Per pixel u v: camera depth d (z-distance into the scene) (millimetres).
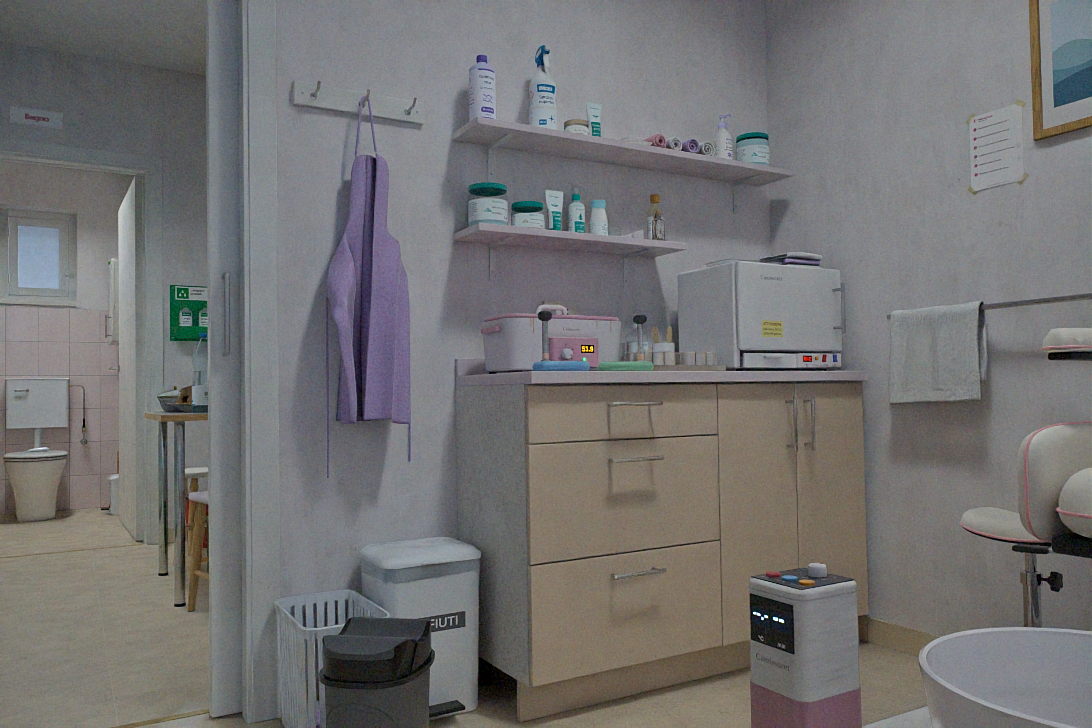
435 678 2053
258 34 2109
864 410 2651
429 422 2321
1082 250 2081
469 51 2420
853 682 1128
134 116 4645
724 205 2901
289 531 2120
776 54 2980
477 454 2237
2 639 2816
